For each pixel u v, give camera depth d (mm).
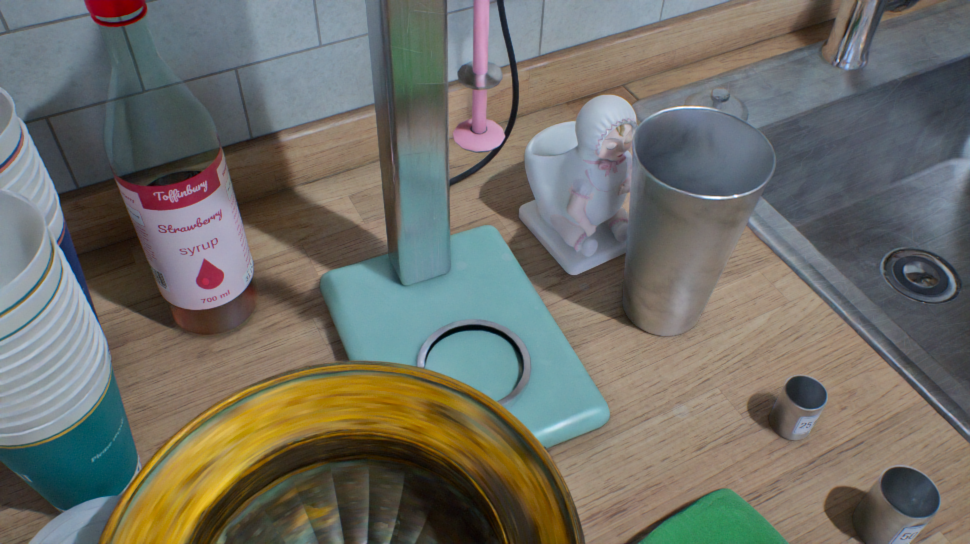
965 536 594
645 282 662
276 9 695
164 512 415
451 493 475
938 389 673
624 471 621
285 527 478
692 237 602
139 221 598
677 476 620
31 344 442
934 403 665
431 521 483
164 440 629
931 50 999
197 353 682
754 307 730
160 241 606
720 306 730
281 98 754
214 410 441
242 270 665
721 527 568
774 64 970
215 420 443
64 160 695
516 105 793
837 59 965
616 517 597
